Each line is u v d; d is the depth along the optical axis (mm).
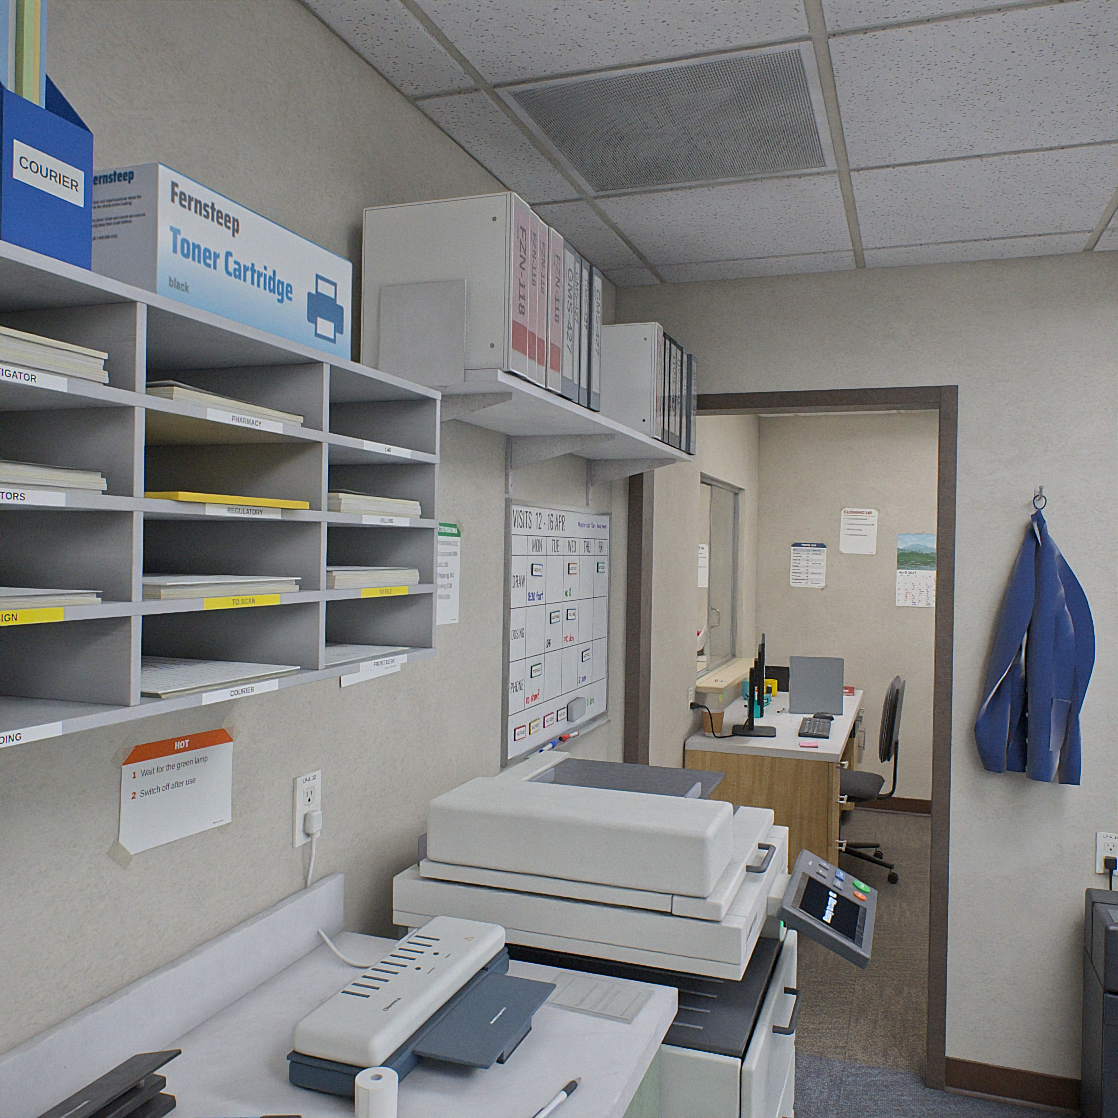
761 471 6279
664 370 2642
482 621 2292
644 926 1542
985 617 2869
